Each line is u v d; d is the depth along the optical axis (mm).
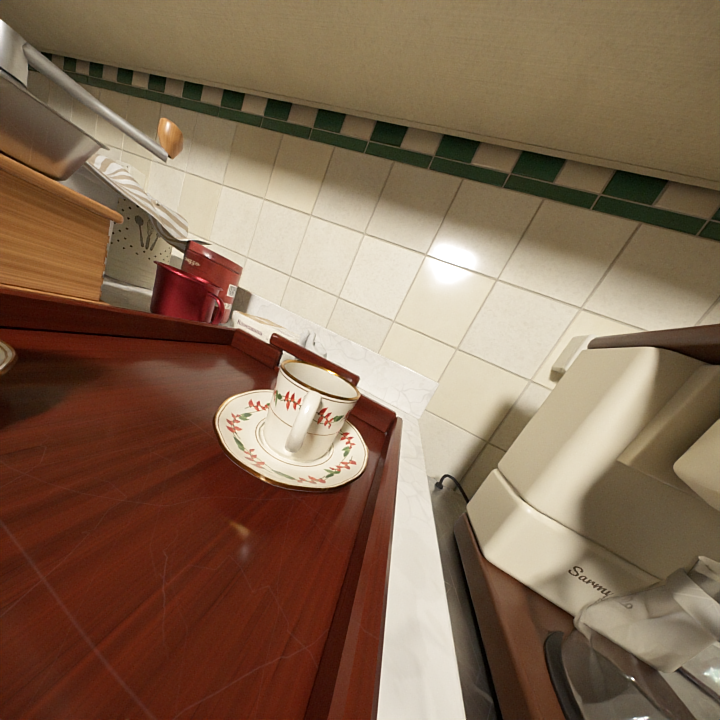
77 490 76
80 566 60
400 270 428
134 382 143
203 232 567
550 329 365
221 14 348
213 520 86
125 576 62
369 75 337
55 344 144
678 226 307
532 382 382
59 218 189
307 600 76
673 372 159
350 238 451
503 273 376
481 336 397
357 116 420
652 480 170
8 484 70
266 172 493
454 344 412
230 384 199
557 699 135
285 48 353
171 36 424
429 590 106
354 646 51
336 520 112
